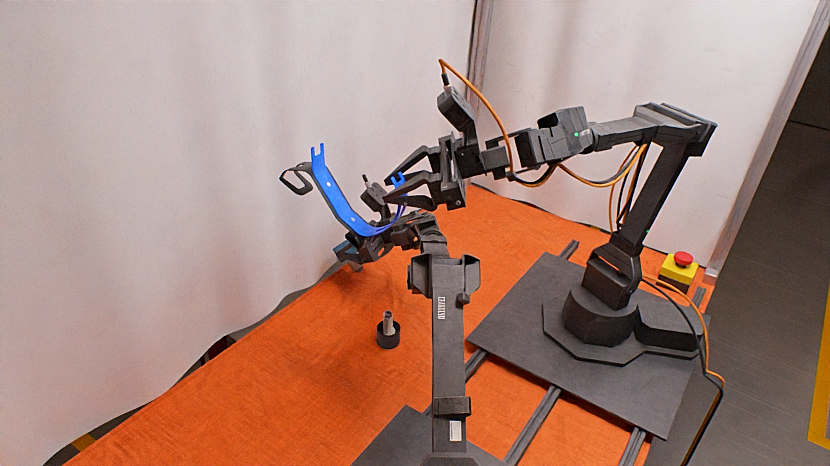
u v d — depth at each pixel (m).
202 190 0.924
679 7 1.184
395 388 1.016
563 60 1.371
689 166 1.310
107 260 0.802
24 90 0.645
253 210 1.020
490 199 1.610
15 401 0.781
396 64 1.236
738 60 1.169
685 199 1.349
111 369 0.886
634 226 1.024
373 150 1.264
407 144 1.394
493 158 0.777
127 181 0.787
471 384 1.034
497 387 1.032
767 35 1.125
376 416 0.963
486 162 0.779
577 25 1.312
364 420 0.955
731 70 1.183
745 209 1.242
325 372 1.038
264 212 1.051
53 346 0.800
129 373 0.910
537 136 0.763
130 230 0.816
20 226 0.701
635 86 1.309
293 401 0.980
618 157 1.404
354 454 0.900
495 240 1.435
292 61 0.969
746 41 1.147
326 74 1.067
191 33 0.799
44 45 0.642
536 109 1.471
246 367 1.038
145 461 0.869
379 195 1.123
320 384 1.014
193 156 0.885
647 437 0.959
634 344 1.095
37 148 0.680
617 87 1.331
